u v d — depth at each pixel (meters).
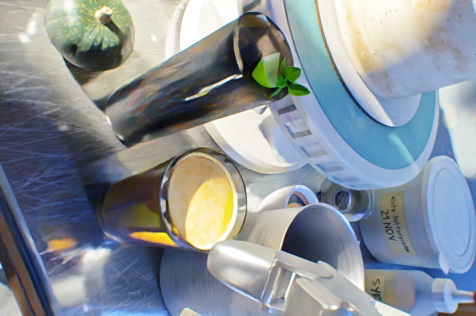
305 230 0.404
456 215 0.647
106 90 0.401
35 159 0.347
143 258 0.399
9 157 0.334
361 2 0.369
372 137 0.403
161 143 0.433
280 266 0.202
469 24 0.327
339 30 0.385
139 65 0.430
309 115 0.344
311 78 0.349
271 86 0.291
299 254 0.422
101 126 0.391
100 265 0.370
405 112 0.453
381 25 0.362
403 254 0.631
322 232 0.393
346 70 0.383
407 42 0.356
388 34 0.361
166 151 0.436
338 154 0.364
